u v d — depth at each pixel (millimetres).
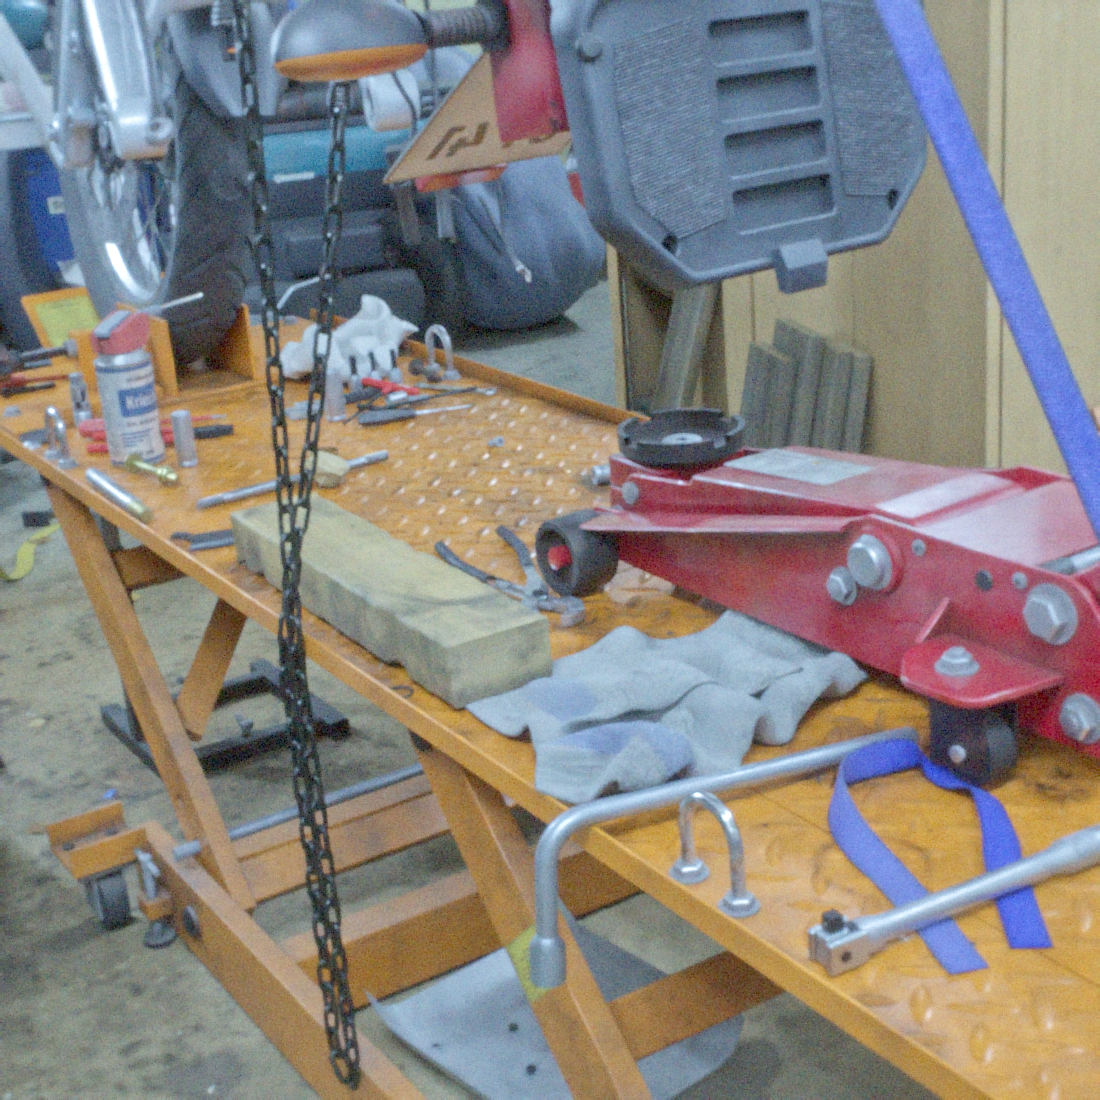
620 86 1111
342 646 1569
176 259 2320
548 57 1202
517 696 1412
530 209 4879
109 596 2193
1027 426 2422
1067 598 1192
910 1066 954
